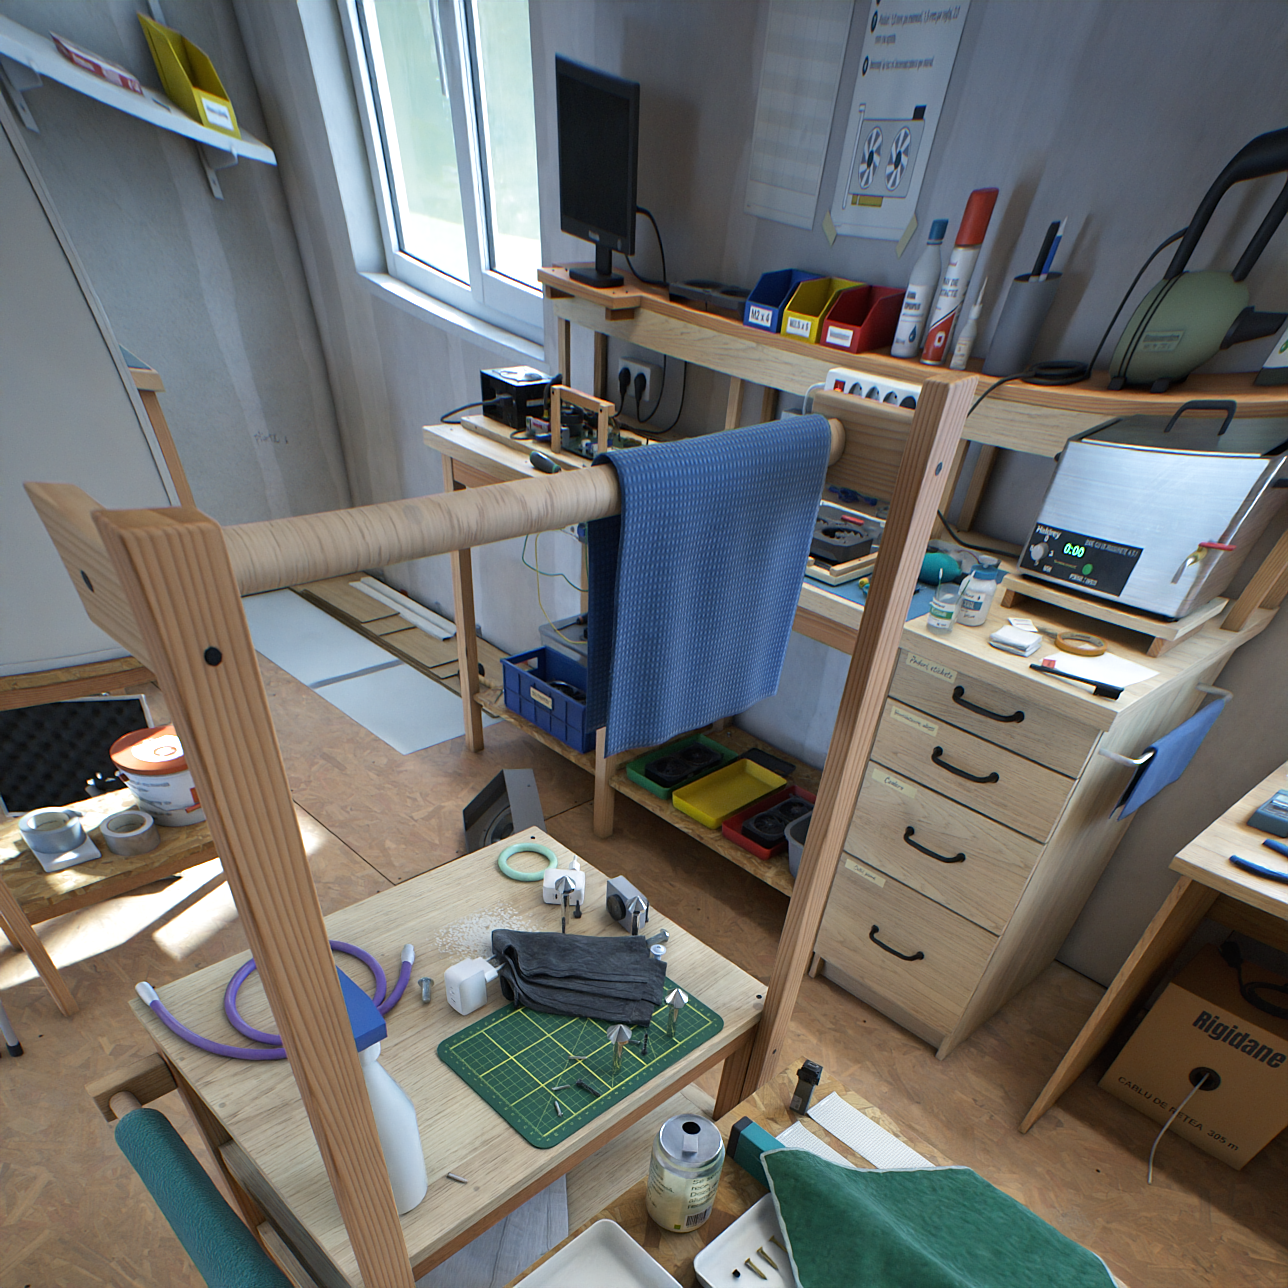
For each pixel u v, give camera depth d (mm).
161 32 2984
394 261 3204
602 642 586
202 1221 805
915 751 1766
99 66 2913
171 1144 864
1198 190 1689
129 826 2018
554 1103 835
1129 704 1457
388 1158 679
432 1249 735
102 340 1511
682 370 2411
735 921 2461
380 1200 602
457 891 1058
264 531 385
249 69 3191
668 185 2269
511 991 935
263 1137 789
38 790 2441
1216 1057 1868
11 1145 1784
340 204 3117
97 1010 2055
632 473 494
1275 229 1581
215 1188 850
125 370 1534
